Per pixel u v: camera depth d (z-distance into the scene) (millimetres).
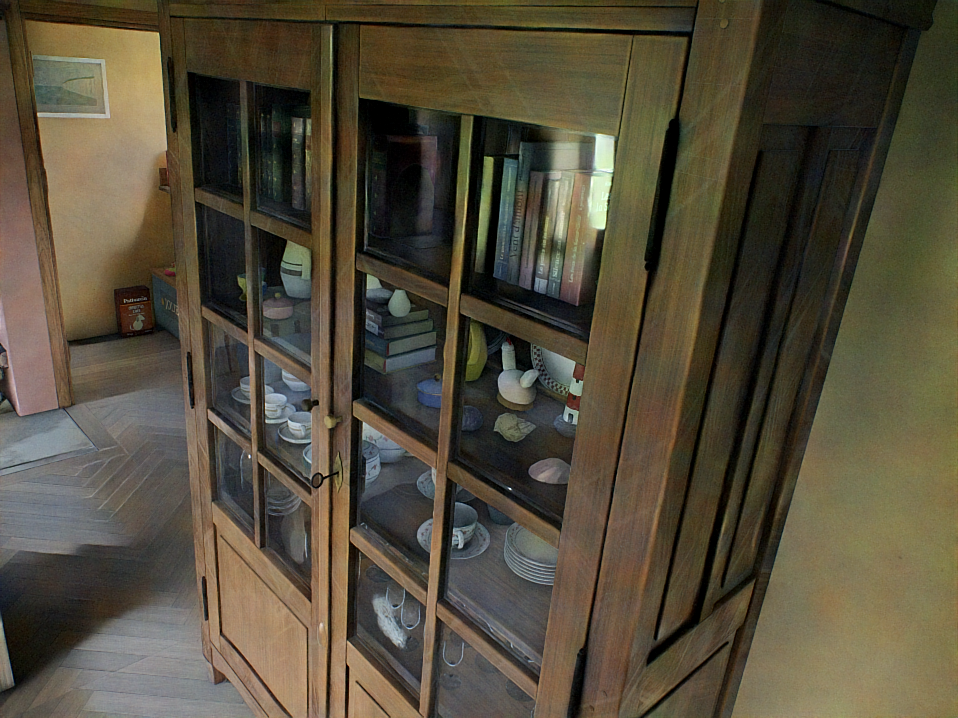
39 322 3765
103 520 3084
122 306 4887
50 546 2899
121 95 4589
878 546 1153
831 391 1160
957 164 979
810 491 1218
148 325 5054
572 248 1071
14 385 3783
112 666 2373
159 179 4909
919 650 1138
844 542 1192
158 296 5020
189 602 2675
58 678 2311
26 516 3065
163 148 4863
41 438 3651
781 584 1290
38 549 2877
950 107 972
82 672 2340
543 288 1129
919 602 1124
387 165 1349
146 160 4814
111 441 3690
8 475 3335
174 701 2267
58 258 4642
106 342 4877
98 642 2462
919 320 1049
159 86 4723
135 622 2560
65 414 3901
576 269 1073
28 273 3658
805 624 1271
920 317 1047
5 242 3546
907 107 1008
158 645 2472
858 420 1138
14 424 3757
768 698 1355
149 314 5036
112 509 3161
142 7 3623
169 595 2700
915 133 1007
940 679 1123
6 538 2922
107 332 4999
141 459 3556
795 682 1307
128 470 3457
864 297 1097
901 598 1143
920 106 997
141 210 4894
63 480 3334
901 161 1026
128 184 4786
